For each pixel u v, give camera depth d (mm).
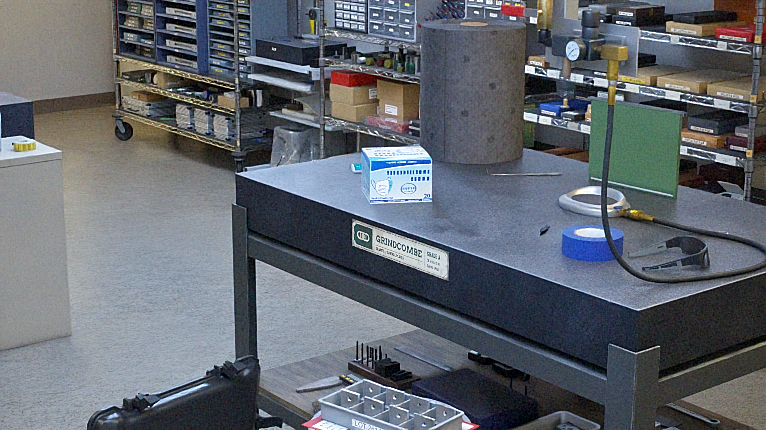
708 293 2855
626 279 2915
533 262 3035
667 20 5342
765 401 4726
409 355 4209
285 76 7550
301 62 7262
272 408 3910
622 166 3708
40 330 5267
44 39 9861
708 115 5162
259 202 3795
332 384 3953
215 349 5212
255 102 7868
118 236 6750
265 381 3997
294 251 3724
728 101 4861
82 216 7121
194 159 8467
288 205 3679
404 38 6518
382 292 3394
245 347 3966
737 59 5702
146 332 5393
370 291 3434
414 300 3318
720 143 5023
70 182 7861
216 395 3440
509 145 4029
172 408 3329
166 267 6246
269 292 5896
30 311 5223
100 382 4877
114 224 6970
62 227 5235
